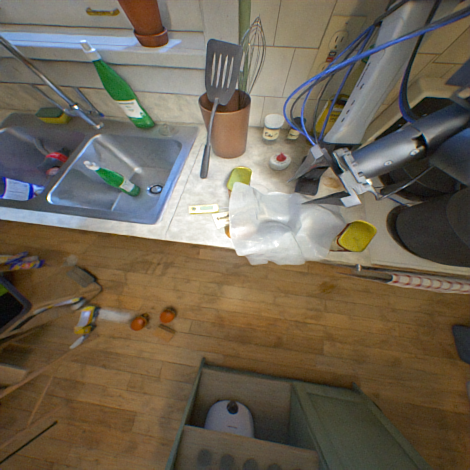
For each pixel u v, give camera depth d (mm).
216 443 584
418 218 342
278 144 504
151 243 1296
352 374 966
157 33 338
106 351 1025
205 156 392
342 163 171
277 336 1044
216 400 851
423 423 882
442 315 1078
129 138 536
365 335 1040
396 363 983
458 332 1011
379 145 162
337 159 172
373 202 444
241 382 878
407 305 1104
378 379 955
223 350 1019
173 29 379
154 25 325
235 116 333
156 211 416
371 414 746
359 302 1114
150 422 897
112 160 606
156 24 325
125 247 1286
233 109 404
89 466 836
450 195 314
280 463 563
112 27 390
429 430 871
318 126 430
